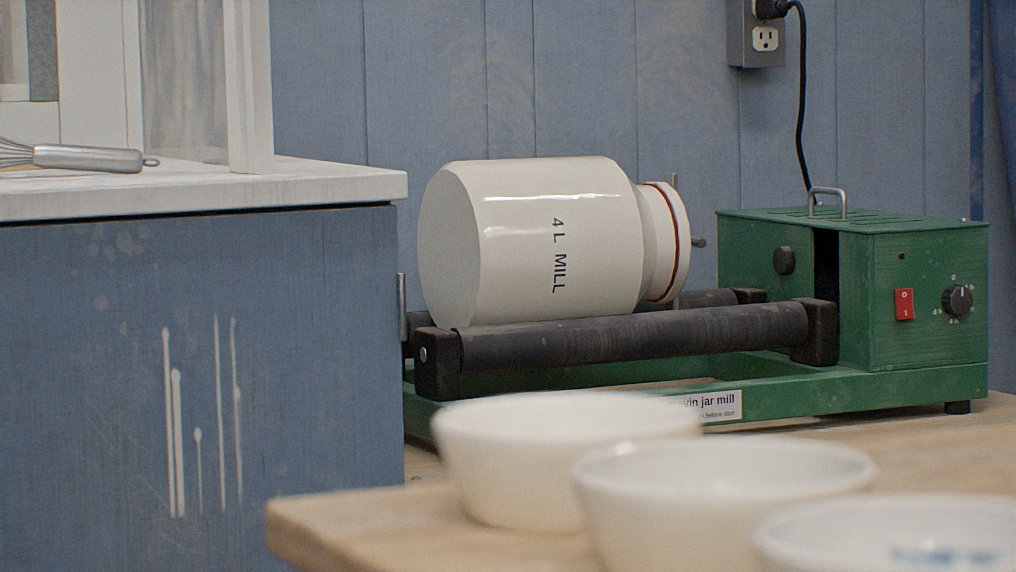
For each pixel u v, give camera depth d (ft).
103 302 6.728
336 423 7.045
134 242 6.747
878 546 2.204
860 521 2.206
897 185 10.026
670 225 8.401
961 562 2.193
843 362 8.527
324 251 6.978
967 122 10.136
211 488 6.909
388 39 9.053
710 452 2.539
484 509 2.659
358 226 7.013
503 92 9.264
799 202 9.844
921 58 10.013
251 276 6.895
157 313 6.794
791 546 2.155
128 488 6.809
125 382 6.776
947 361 8.500
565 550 2.557
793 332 8.486
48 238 6.647
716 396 8.134
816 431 8.282
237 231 6.865
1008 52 9.972
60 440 6.716
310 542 2.714
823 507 2.190
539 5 9.290
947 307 8.440
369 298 7.048
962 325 8.511
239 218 6.864
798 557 1.988
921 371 8.460
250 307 6.903
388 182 7.002
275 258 6.919
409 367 8.769
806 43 9.784
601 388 9.363
